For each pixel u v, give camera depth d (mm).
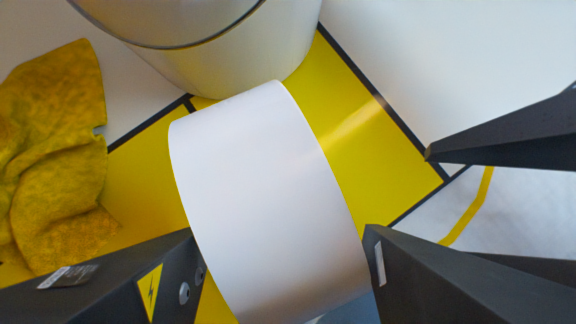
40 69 357
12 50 387
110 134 361
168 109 365
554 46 364
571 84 355
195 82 310
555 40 366
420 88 360
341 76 366
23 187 320
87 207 315
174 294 85
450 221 333
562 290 55
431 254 79
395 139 349
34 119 358
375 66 367
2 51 387
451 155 130
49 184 324
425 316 70
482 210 334
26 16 395
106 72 377
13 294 53
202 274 107
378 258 105
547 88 355
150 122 362
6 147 316
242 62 274
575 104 99
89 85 369
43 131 360
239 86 325
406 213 333
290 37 280
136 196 346
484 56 365
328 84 364
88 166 349
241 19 180
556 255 323
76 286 56
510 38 368
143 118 364
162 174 350
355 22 378
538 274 94
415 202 335
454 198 338
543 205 333
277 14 231
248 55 266
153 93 369
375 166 344
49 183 325
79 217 335
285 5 228
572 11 372
